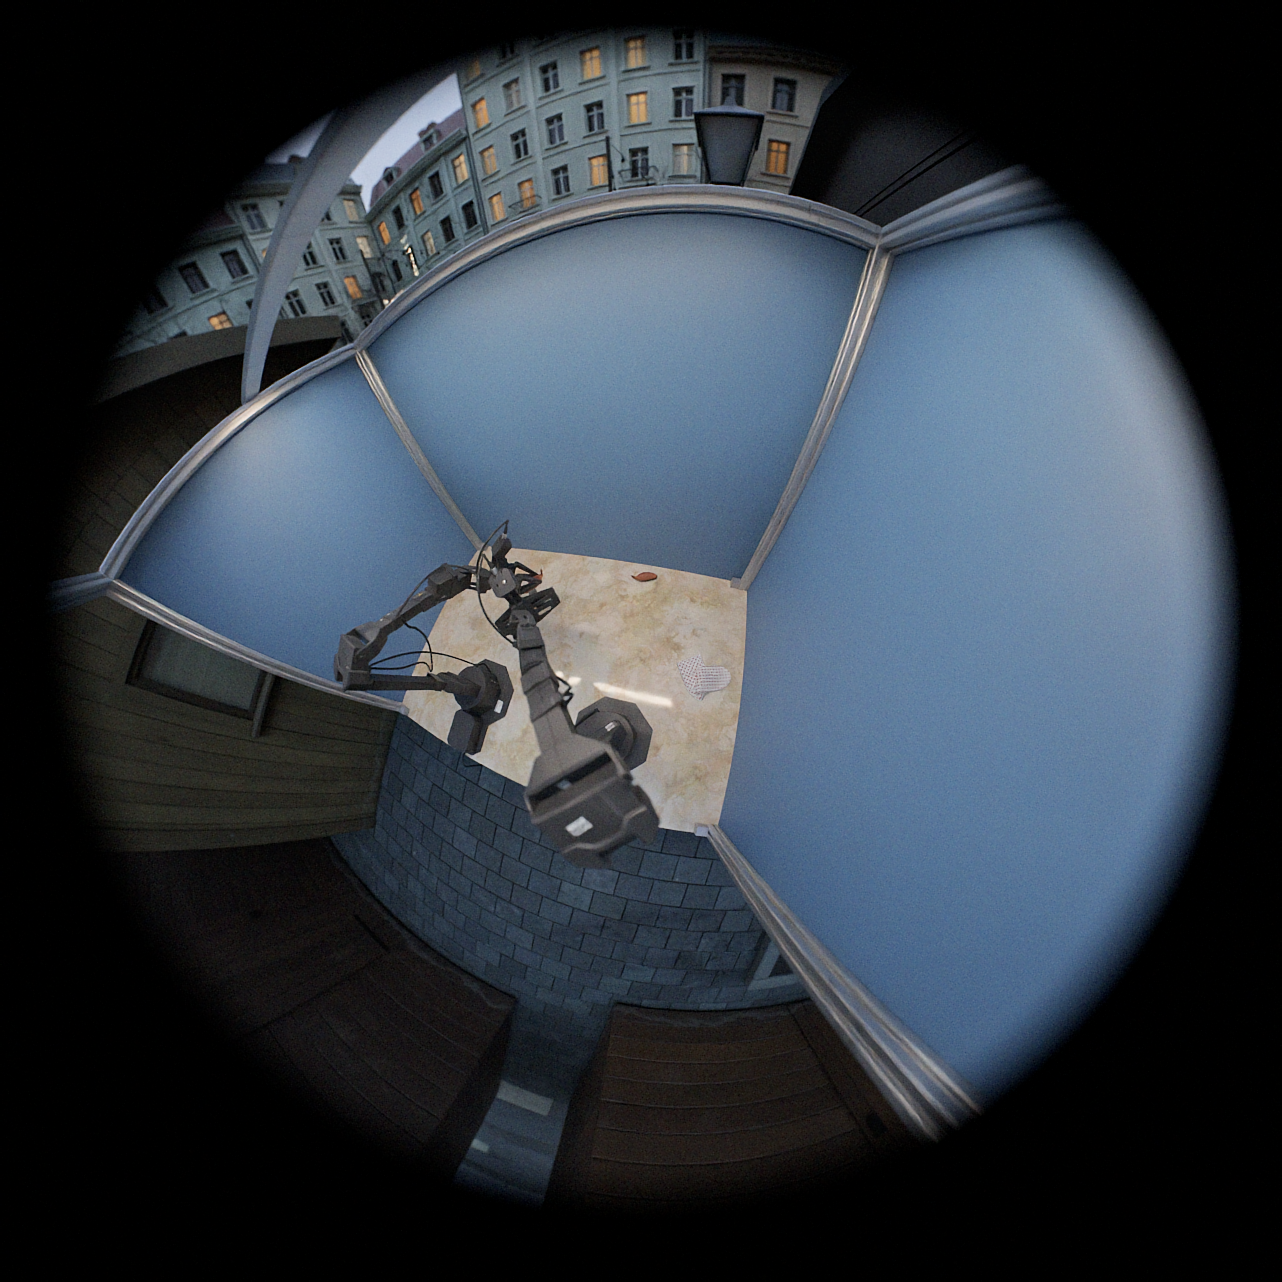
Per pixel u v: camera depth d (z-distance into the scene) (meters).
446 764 1.238
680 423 0.378
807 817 0.206
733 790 0.465
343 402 0.172
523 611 0.425
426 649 0.697
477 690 0.546
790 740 0.319
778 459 0.385
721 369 0.263
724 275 0.117
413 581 0.614
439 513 0.650
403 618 0.325
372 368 0.179
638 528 0.677
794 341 0.178
